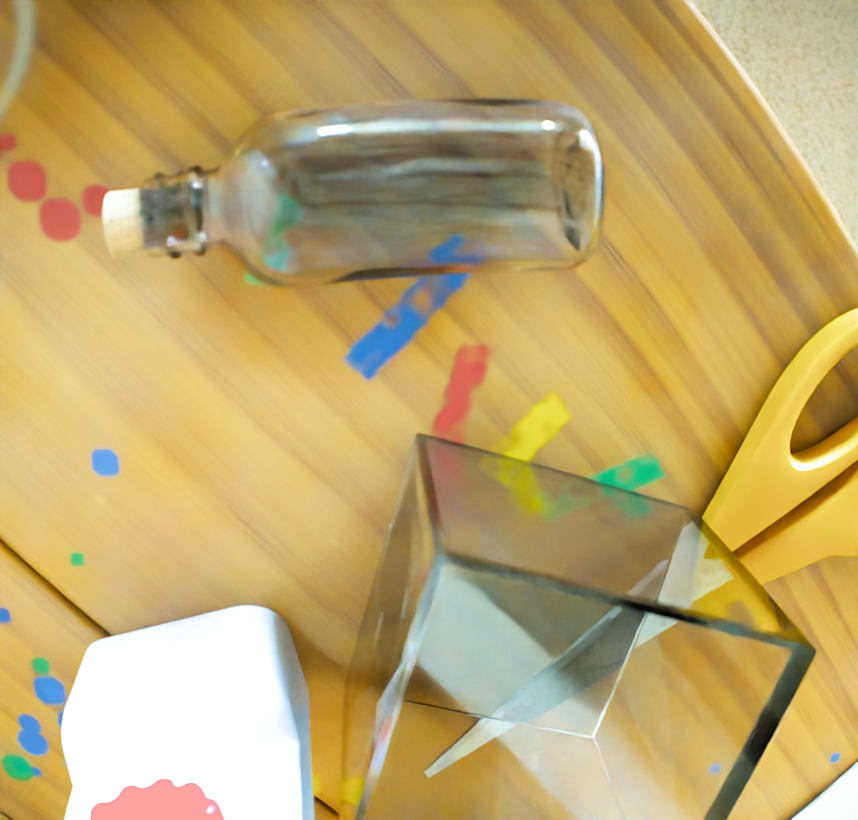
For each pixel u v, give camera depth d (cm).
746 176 19.5
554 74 17.6
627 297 20.7
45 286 17.9
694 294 20.9
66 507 20.6
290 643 22.8
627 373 21.6
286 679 20.8
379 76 17.0
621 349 21.3
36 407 19.3
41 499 20.4
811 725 28.8
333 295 19.5
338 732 25.4
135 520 21.2
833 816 30.9
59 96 15.7
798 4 90.7
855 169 104.1
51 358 18.8
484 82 17.5
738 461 22.8
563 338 20.9
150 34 15.4
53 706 23.3
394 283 19.6
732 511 23.0
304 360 20.1
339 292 19.5
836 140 101.7
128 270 18.2
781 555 23.9
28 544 20.9
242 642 20.3
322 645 23.9
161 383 19.7
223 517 21.6
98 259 17.9
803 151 102.1
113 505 20.9
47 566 21.3
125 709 19.3
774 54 94.5
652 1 16.9
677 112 18.4
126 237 15.5
